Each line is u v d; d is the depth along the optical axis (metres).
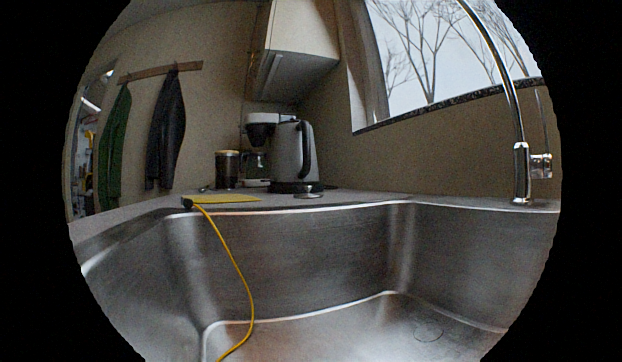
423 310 0.224
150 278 0.109
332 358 0.156
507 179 0.215
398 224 0.324
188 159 1.145
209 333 0.178
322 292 0.276
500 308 0.099
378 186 0.606
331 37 0.776
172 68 1.054
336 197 0.456
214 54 1.186
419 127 0.438
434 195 0.361
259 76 0.920
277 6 0.687
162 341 0.071
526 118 0.154
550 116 0.076
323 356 0.161
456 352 0.095
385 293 0.306
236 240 0.244
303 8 0.732
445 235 0.244
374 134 0.618
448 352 0.104
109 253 0.060
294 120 0.610
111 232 0.087
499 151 0.232
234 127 1.256
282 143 0.607
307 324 0.235
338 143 0.853
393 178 0.541
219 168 0.730
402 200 0.331
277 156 0.612
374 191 0.589
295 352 0.170
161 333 0.078
